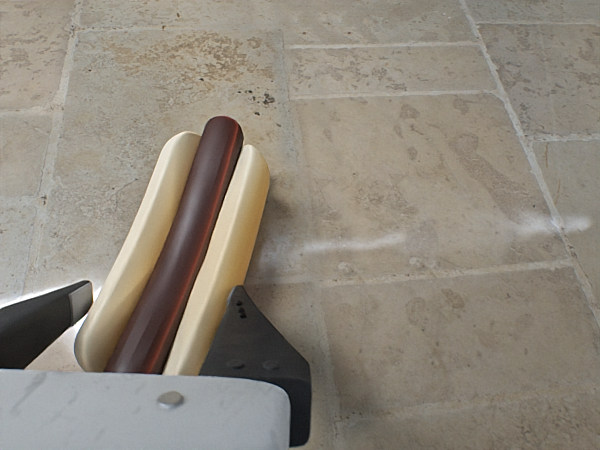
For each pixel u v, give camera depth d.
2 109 0.280
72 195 0.256
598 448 0.213
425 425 0.212
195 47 0.319
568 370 0.230
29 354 0.152
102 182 0.261
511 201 0.278
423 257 0.255
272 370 0.120
